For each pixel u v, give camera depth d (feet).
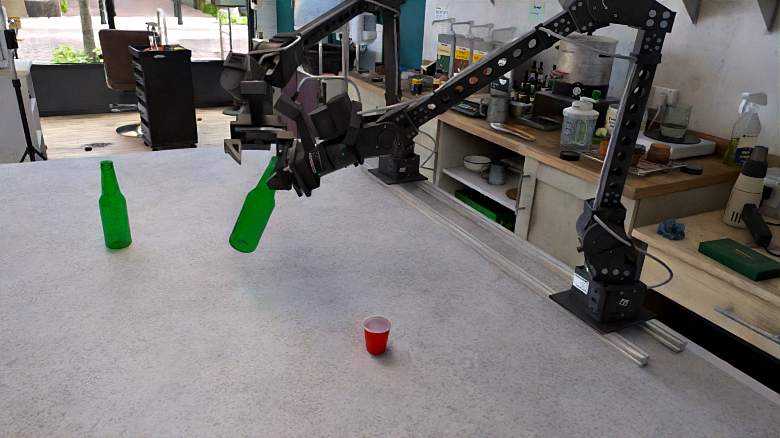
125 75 15.939
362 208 5.010
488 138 7.270
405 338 3.223
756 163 5.366
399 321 3.381
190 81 14.832
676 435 2.613
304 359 3.006
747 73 6.255
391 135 3.053
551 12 8.681
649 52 2.944
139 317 3.296
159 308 3.393
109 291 3.544
